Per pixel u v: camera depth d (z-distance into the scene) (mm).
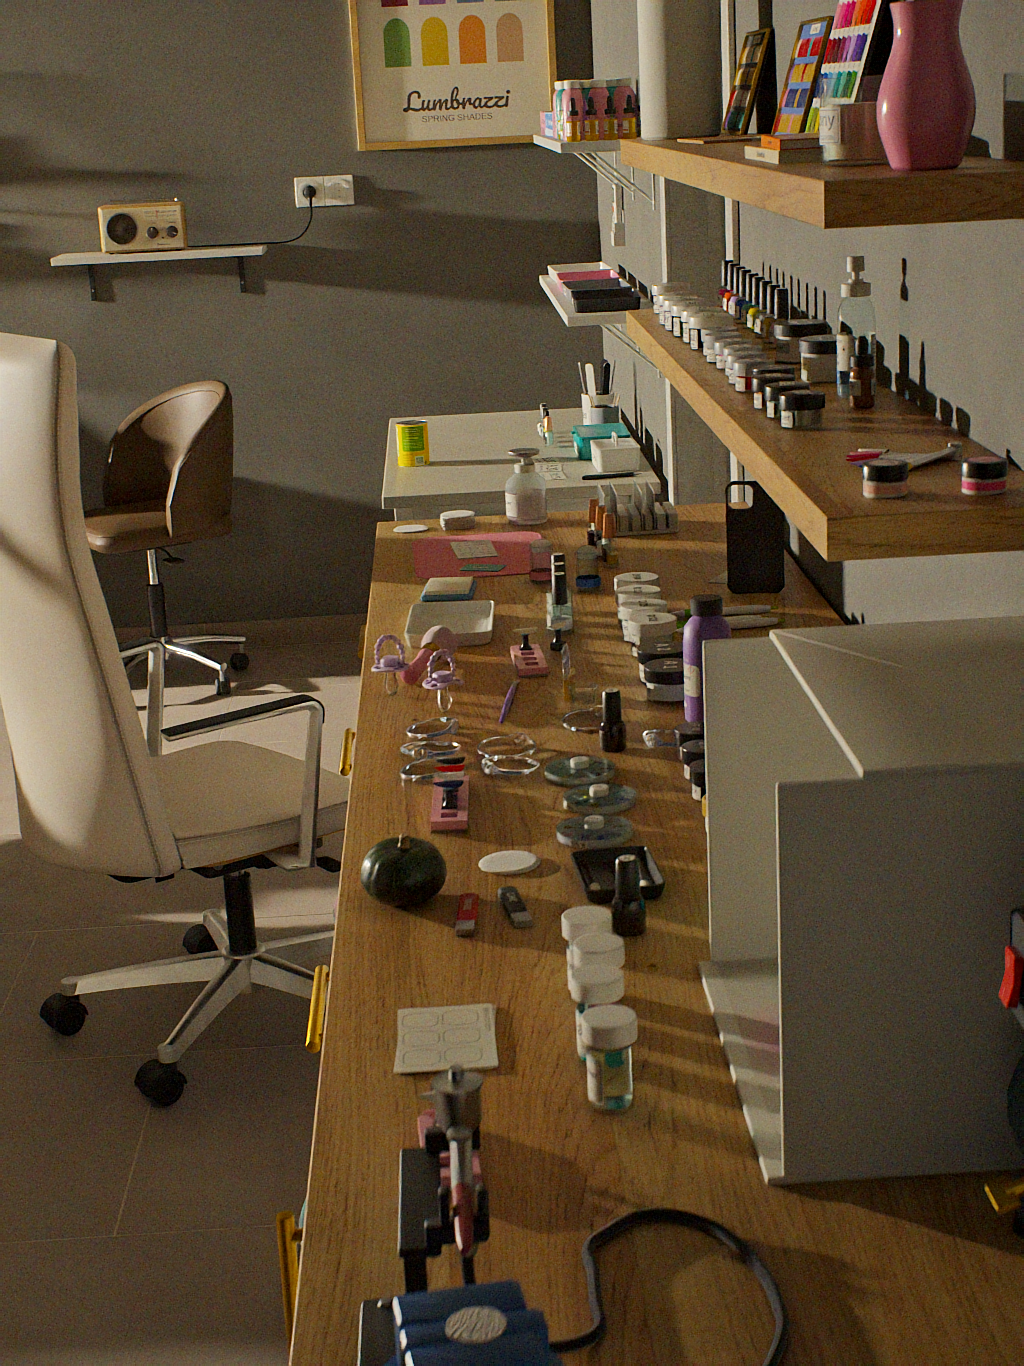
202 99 6083
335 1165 1350
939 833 1241
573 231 6225
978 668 1428
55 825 3472
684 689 2243
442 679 2314
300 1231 1420
